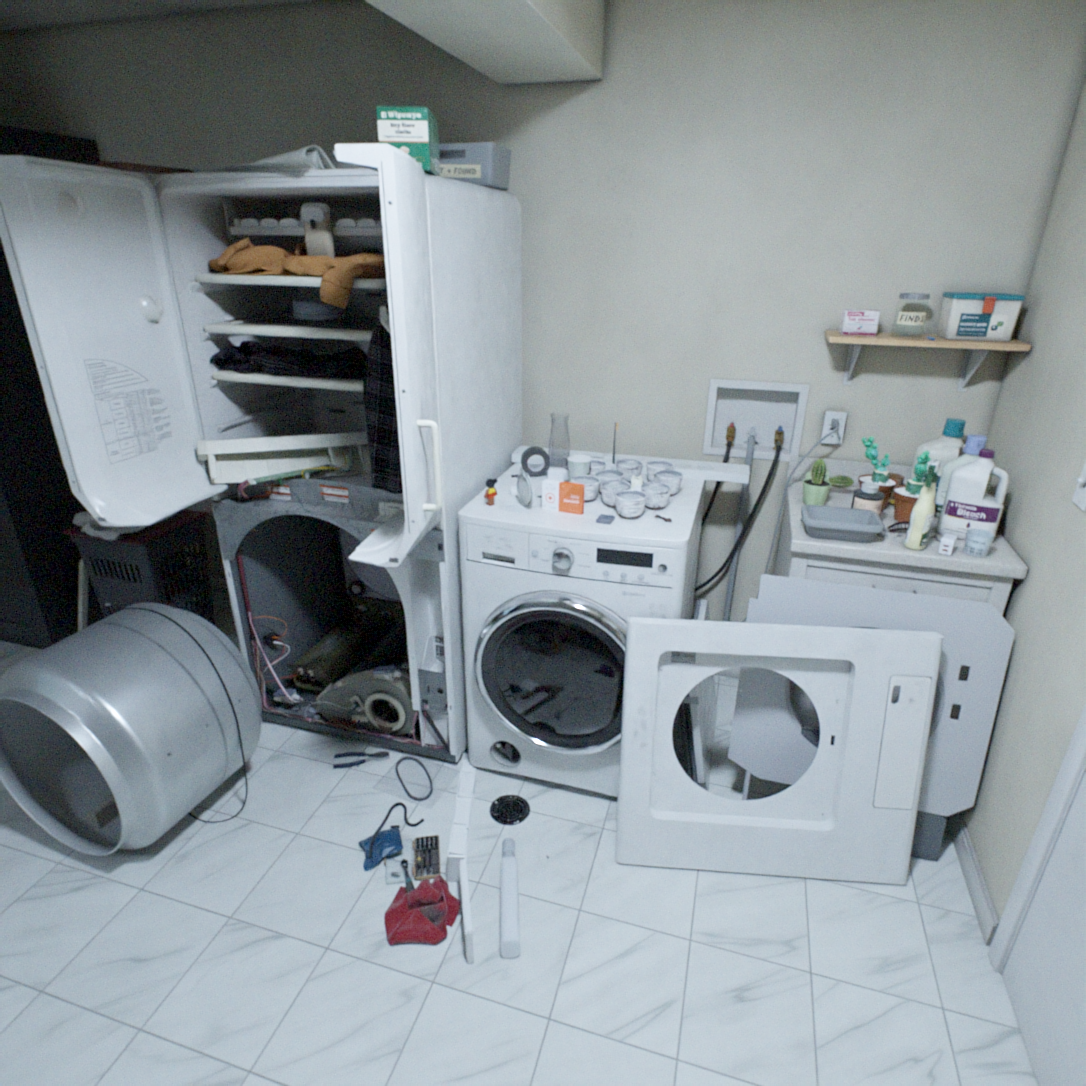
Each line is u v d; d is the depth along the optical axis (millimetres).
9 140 2537
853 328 2199
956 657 1914
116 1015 1632
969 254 2144
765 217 2266
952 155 2063
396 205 1304
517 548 1995
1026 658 1817
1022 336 2121
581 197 2405
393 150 1276
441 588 2138
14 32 2786
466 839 2002
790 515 2214
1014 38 1925
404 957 1771
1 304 2580
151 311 1911
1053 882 1547
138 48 2662
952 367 2274
